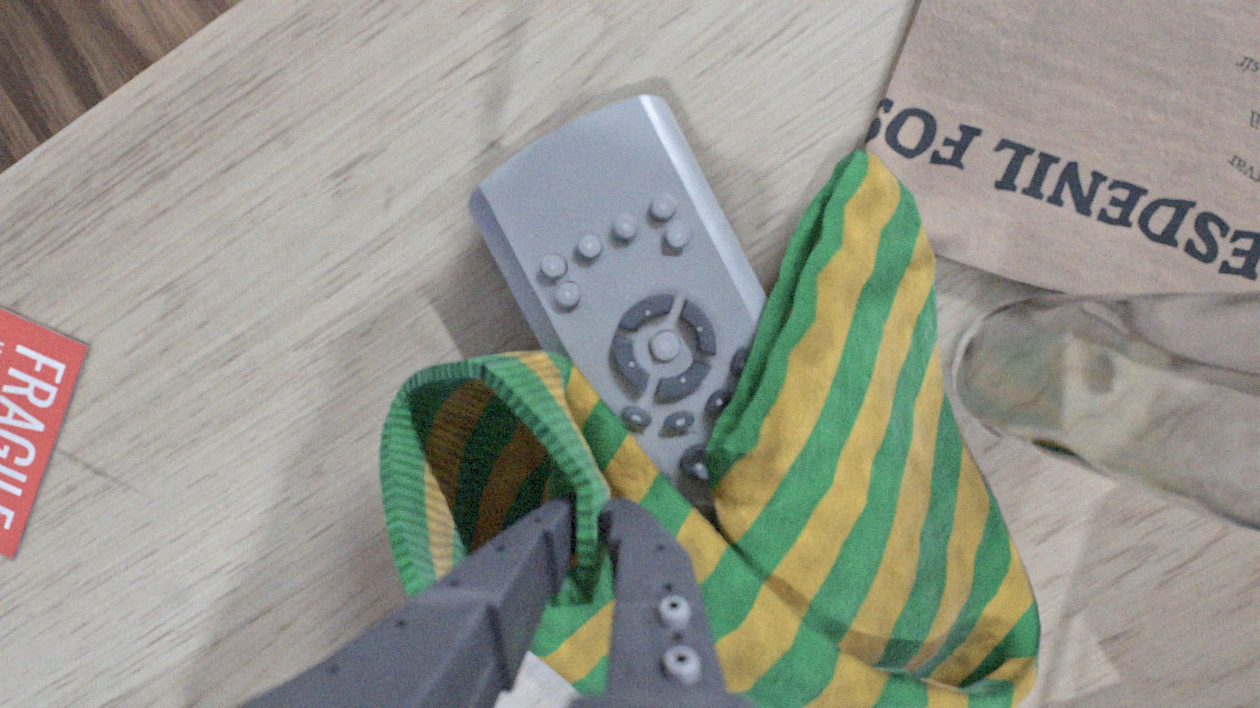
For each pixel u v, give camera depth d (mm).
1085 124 145
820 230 132
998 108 145
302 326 162
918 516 135
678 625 76
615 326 136
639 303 133
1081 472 156
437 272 159
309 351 163
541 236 135
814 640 121
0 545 170
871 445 129
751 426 118
